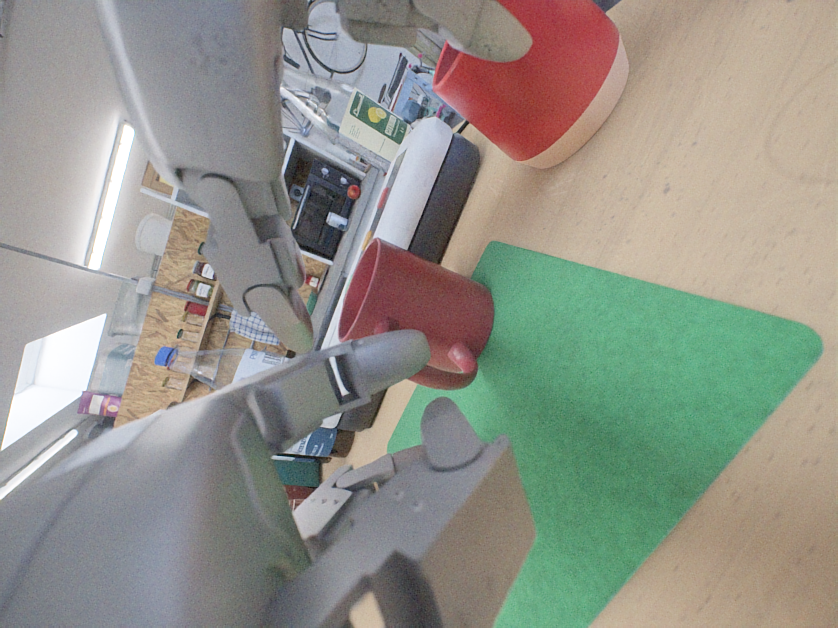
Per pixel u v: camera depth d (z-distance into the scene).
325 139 3.748
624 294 0.139
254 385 0.095
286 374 0.103
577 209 0.185
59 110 1.766
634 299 0.134
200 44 0.069
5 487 2.330
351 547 0.053
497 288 0.229
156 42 0.067
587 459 0.130
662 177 0.144
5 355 1.984
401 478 0.069
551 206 0.208
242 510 0.053
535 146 0.198
